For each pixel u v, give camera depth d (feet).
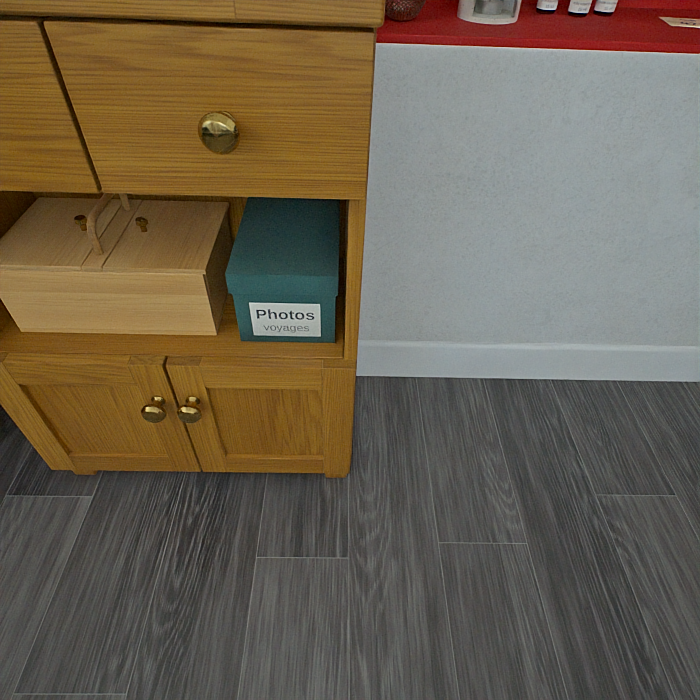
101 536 2.643
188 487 2.864
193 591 2.459
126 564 2.542
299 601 2.441
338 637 2.333
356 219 1.646
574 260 2.863
